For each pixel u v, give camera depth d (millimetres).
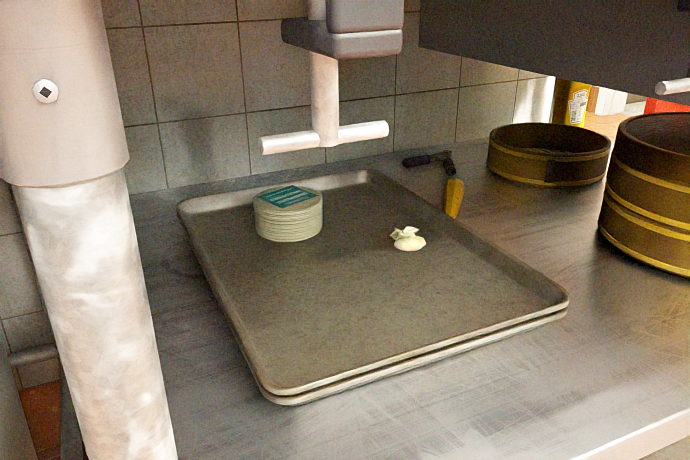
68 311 227
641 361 531
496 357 539
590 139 1019
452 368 526
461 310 590
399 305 601
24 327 977
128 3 849
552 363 530
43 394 1041
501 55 703
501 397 490
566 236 770
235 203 846
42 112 190
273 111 1010
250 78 970
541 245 748
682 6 319
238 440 451
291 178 995
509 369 523
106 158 209
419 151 1123
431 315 583
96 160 206
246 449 443
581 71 597
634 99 3541
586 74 591
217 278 639
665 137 677
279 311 594
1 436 706
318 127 240
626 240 706
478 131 1221
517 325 543
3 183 875
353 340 547
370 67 1055
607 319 593
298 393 470
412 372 522
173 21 885
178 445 448
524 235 775
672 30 499
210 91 950
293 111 1026
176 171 980
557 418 467
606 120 3191
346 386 475
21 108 188
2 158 200
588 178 922
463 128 1201
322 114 236
